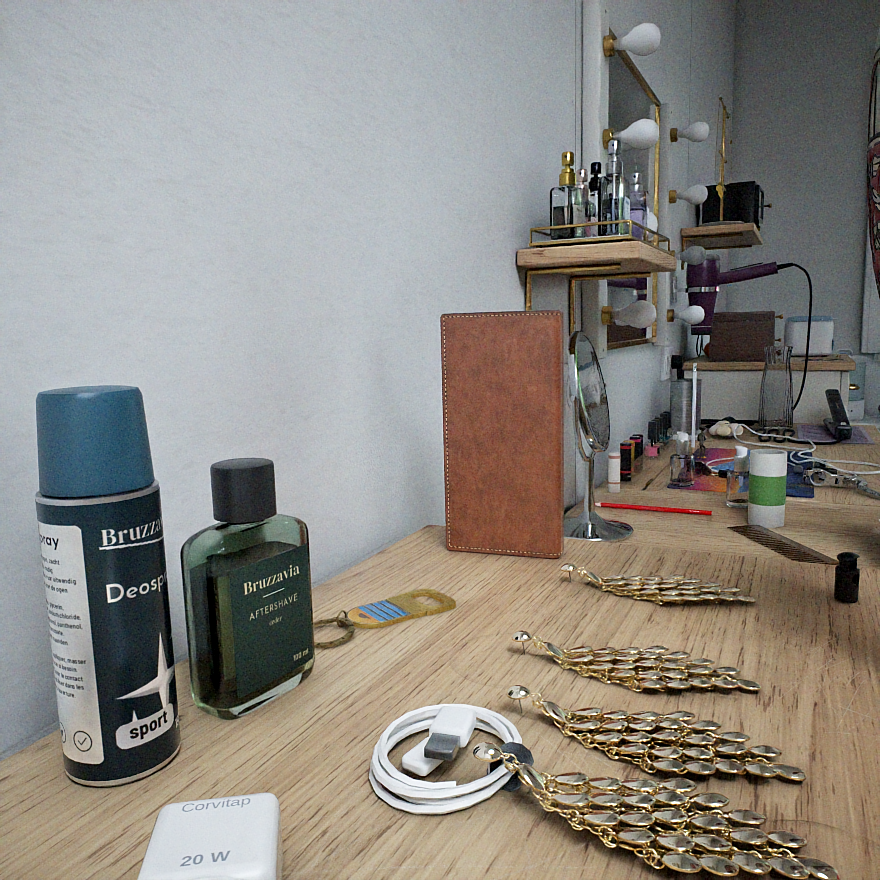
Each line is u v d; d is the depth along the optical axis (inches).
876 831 10.48
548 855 10.18
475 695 14.63
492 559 23.07
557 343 21.92
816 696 14.24
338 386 22.93
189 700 14.73
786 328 89.42
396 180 25.61
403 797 11.26
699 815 10.40
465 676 15.43
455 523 23.81
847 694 14.28
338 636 17.61
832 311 127.42
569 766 12.20
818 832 10.49
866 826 10.58
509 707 14.13
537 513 22.84
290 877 9.90
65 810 11.42
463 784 11.80
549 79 39.85
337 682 15.32
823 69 122.92
